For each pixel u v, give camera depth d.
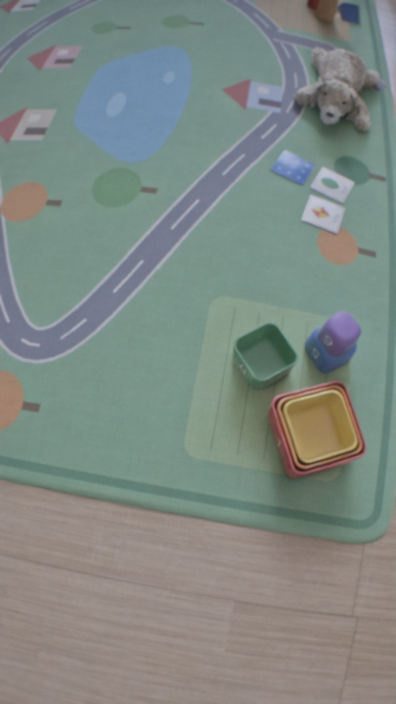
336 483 0.649
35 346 0.684
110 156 0.748
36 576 0.631
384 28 0.856
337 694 0.601
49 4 0.863
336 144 0.757
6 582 0.630
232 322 0.689
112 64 0.800
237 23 0.834
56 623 0.620
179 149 0.750
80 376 0.675
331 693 0.602
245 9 0.849
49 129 0.764
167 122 0.763
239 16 0.841
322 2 0.792
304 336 0.686
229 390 0.671
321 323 0.690
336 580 0.630
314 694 0.602
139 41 0.817
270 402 0.668
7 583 0.629
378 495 0.645
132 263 0.707
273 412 0.617
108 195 0.731
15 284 0.702
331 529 0.638
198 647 0.615
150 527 0.643
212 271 0.704
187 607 0.625
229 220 0.721
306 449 0.646
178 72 0.793
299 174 0.738
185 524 0.644
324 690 0.603
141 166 0.743
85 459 0.655
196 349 0.682
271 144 0.754
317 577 0.631
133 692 0.604
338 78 0.721
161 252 0.710
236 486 0.648
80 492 0.649
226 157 0.747
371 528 0.638
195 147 0.751
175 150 0.750
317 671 0.608
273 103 0.776
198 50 0.809
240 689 0.604
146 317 0.691
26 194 0.734
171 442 0.659
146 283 0.701
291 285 0.701
